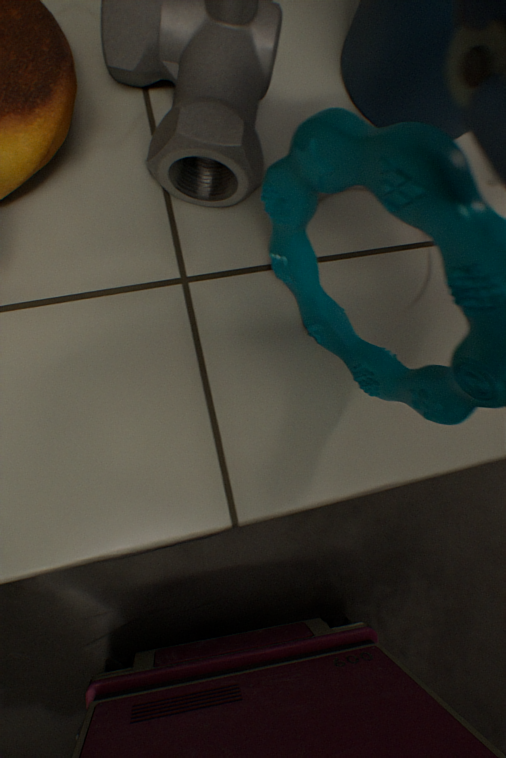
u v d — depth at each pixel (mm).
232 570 966
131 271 178
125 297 176
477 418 188
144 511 164
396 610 999
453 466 183
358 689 648
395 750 514
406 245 197
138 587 935
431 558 1030
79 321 172
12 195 177
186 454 169
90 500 162
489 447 187
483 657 1008
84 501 161
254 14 163
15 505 158
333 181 113
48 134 147
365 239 195
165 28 163
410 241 198
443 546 1039
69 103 151
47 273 174
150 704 680
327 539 1005
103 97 189
